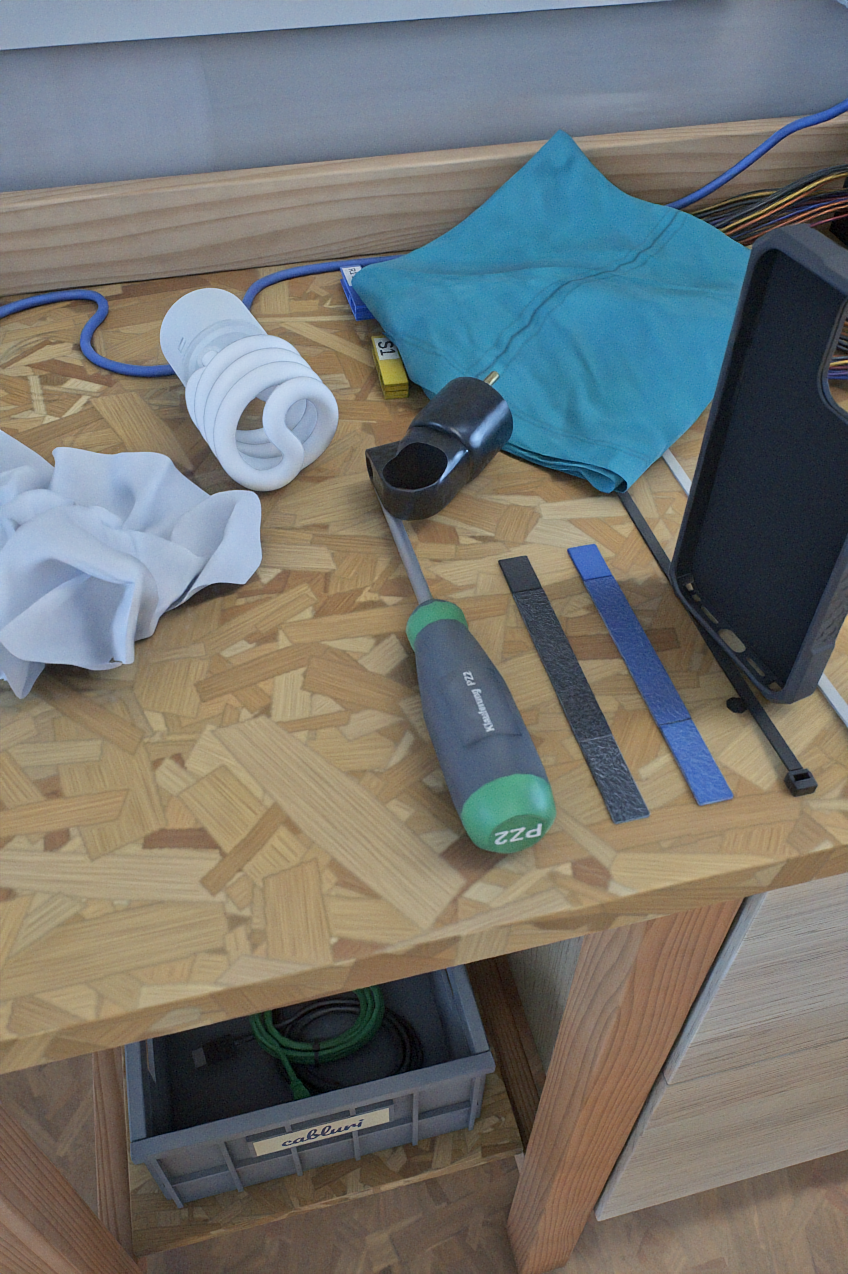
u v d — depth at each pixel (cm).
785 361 32.4
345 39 53.9
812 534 33.7
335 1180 83.0
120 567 35.1
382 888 32.1
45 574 35.3
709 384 47.5
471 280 51.9
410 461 43.4
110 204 54.2
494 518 44.2
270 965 30.4
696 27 57.9
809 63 61.0
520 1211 87.3
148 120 54.4
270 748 35.8
